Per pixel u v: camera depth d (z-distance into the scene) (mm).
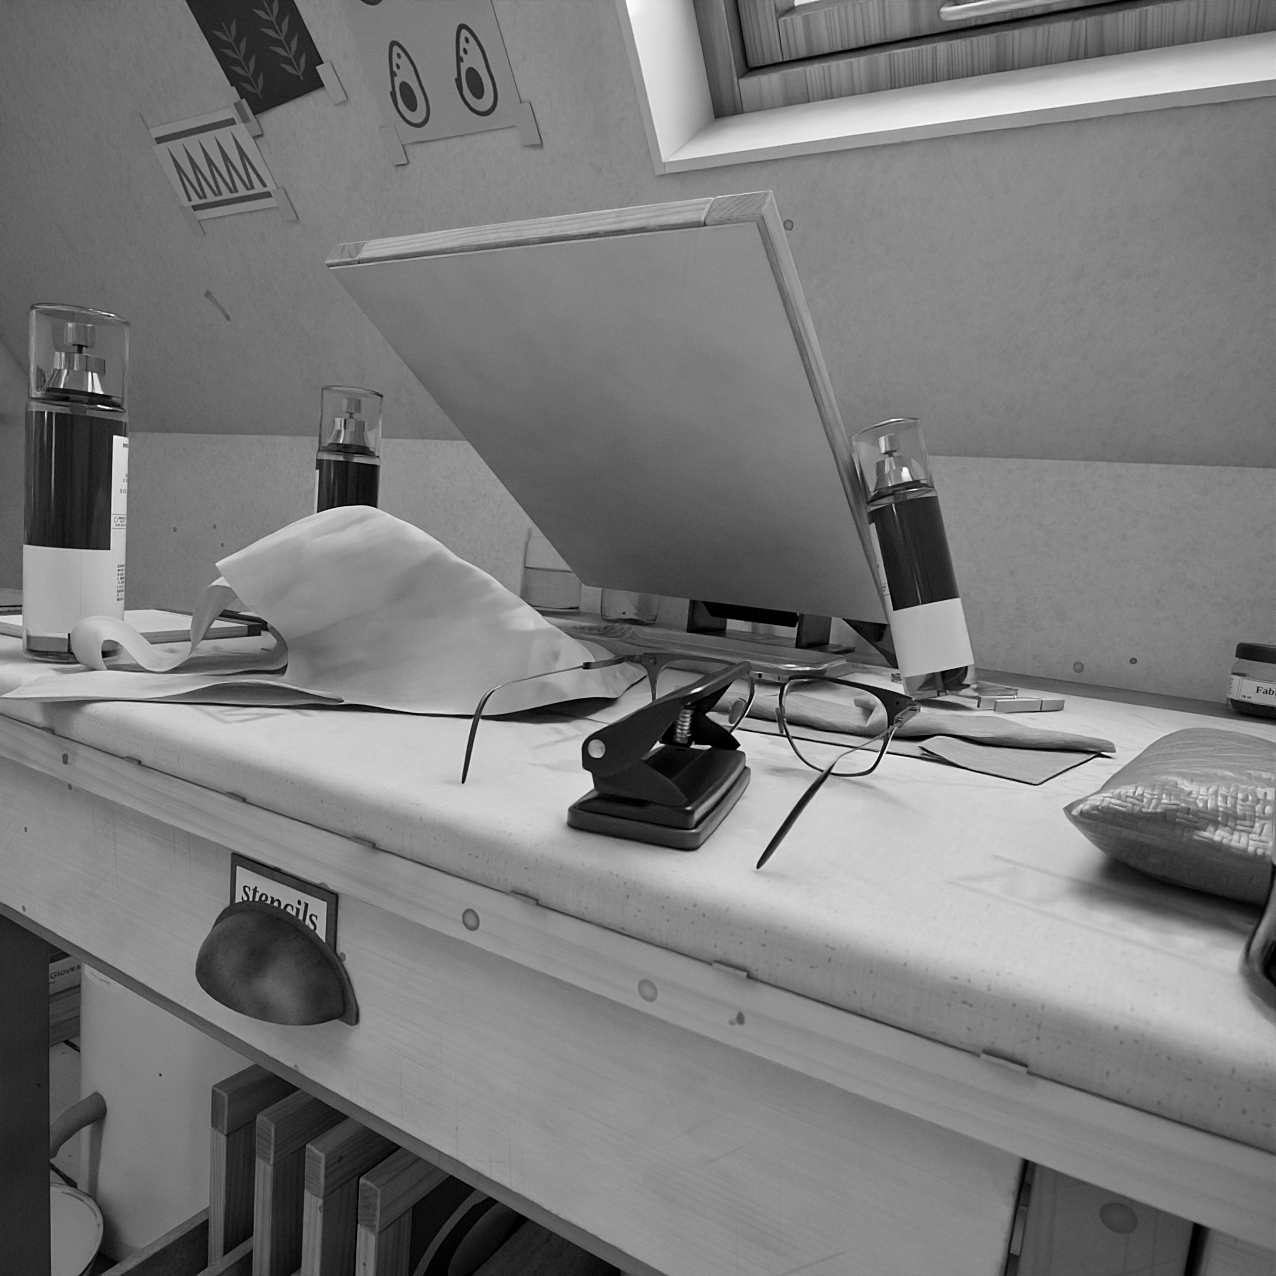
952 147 774
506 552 1300
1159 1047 205
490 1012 349
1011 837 343
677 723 387
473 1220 741
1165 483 881
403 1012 373
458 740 418
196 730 394
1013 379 892
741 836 316
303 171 1115
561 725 471
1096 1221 245
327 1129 708
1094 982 225
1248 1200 200
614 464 742
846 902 264
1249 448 833
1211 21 735
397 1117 378
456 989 357
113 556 522
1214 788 289
